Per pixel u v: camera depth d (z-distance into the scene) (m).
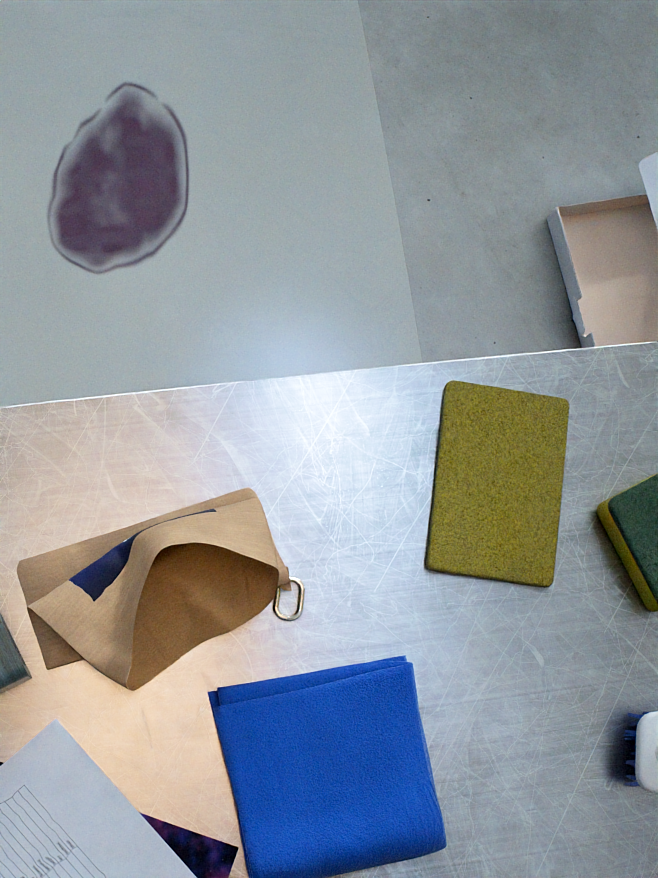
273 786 0.979
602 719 0.999
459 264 1.971
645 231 1.980
